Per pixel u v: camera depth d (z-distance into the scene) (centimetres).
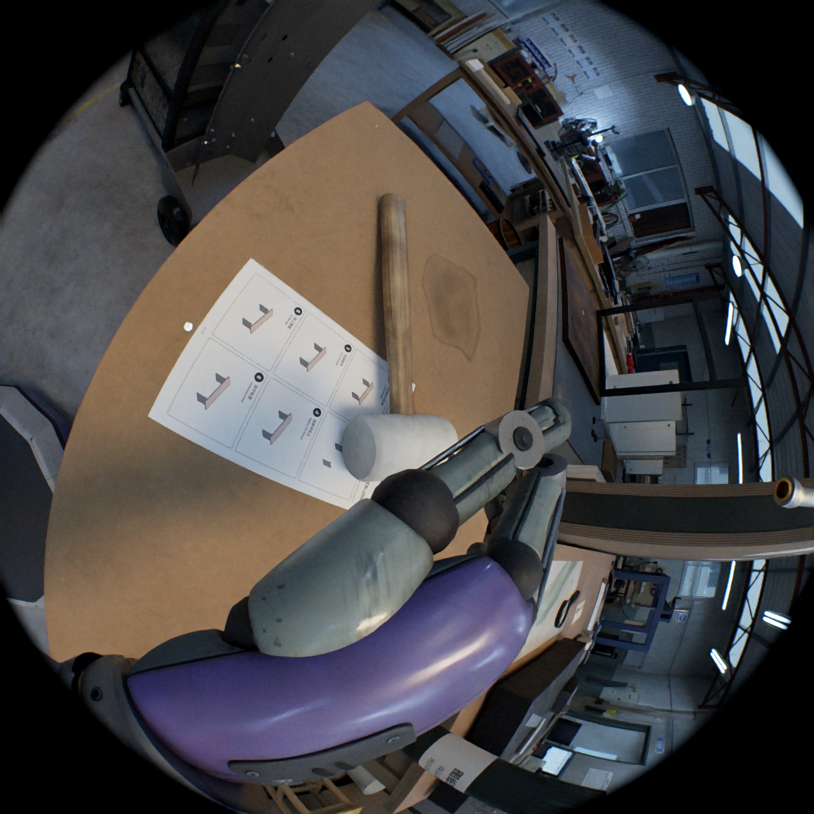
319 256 25.1
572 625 74.4
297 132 99.8
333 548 5.1
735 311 369.9
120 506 13.1
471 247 43.2
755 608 140.8
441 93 199.1
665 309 582.5
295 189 23.2
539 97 275.1
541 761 95.2
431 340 34.9
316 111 105.9
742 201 172.8
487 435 7.8
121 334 13.9
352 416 26.8
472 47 224.2
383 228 28.7
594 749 215.8
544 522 7.1
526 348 70.5
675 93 144.2
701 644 227.1
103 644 8.6
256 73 38.6
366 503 6.2
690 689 156.6
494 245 49.0
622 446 116.8
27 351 36.0
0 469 19.1
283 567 5.0
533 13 140.8
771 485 15.2
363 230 28.8
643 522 27.5
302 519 22.7
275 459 21.7
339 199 26.7
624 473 147.2
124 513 13.2
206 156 61.8
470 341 40.4
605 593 128.4
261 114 56.1
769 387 241.5
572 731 133.8
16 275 28.2
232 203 19.1
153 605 13.0
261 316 21.3
